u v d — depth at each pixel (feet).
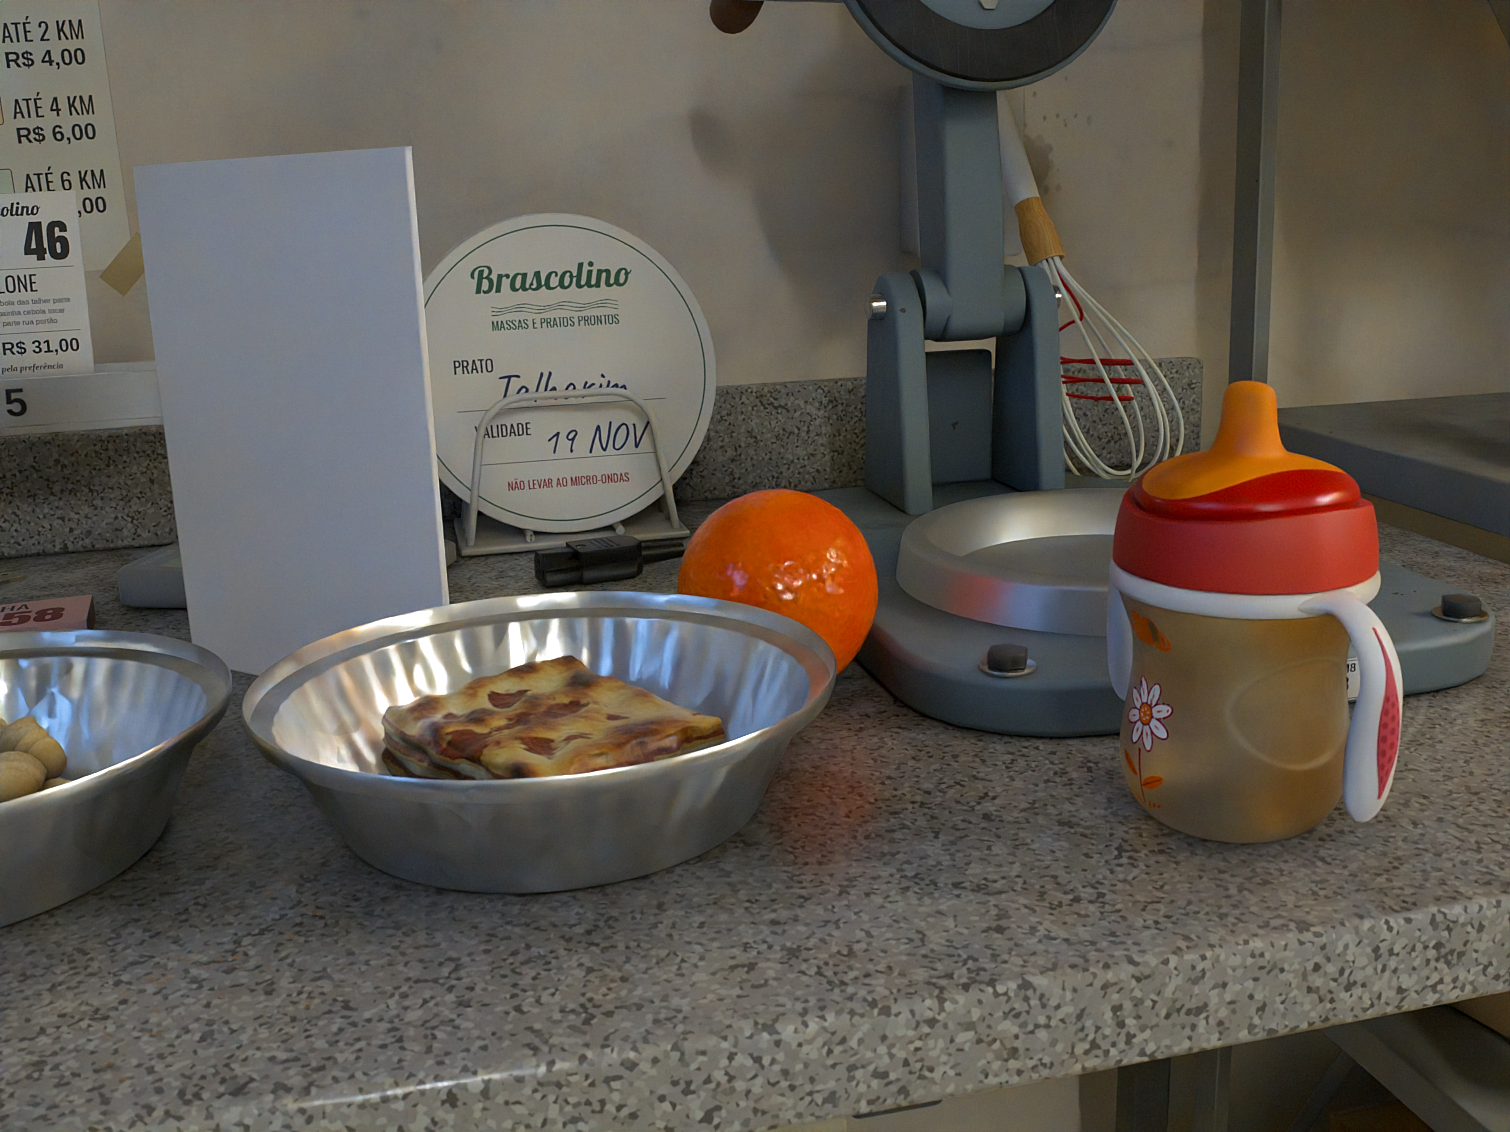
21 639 1.750
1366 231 3.635
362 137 3.043
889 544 2.359
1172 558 1.351
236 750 1.767
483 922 1.328
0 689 1.722
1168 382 3.274
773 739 1.370
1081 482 2.785
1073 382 2.970
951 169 2.509
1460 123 3.629
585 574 2.450
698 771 1.314
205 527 2.032
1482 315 3.768
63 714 1.719
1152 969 1.223
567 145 3.143
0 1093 1.084
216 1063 1.118
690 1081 1.142
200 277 1.925
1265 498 1.323
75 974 1.255
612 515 2.765
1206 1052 3.749
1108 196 3.455
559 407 2.734
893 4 2.349
